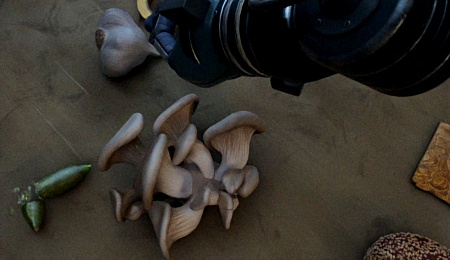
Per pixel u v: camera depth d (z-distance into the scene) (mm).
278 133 427
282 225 386
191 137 348
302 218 389
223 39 260
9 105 447
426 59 190
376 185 401
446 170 401
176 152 355
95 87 455
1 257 379
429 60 192
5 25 494
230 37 253
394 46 175
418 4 168
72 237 385
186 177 369
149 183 312
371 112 435
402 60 185
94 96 450
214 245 380
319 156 415
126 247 380
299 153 417
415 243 347
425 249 344
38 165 417
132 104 445
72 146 425
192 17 273
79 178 397
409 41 177
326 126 429
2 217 395
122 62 424
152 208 358
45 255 379
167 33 337
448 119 430
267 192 400
